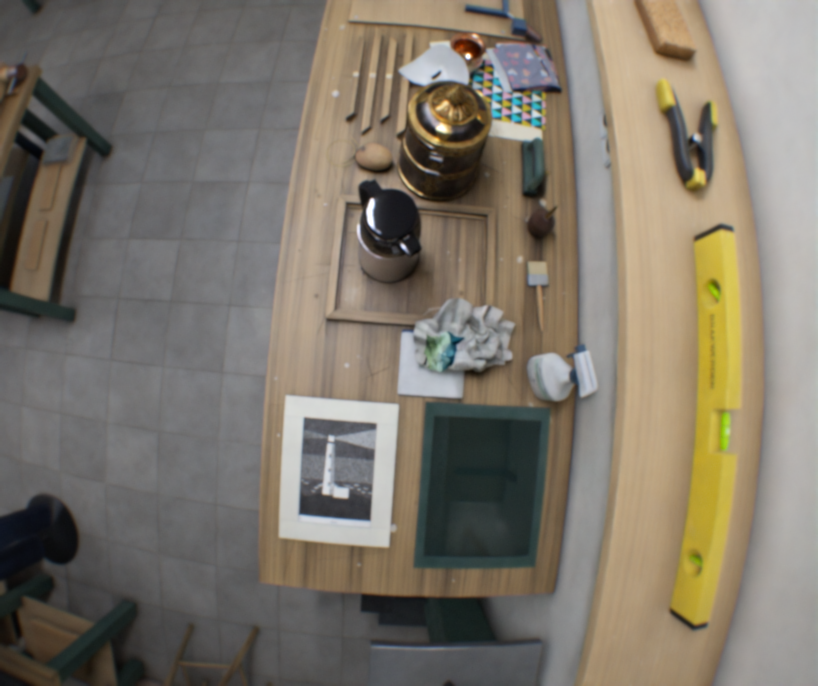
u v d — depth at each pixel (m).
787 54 0.363
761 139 0.441
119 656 1.660
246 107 2.018
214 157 1.979
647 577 0.410
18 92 1.195
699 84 0.488
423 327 0.996
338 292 1.024
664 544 0.415
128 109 1.987
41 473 1.749
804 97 0.353
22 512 1.473
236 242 1.939
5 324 1.818
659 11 0.467
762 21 0.391
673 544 0.416
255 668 1.714
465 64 1.013
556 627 0.930
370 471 0.986
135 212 1.927
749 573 0.406
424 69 1.087
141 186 1.943
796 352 0.395
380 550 0.970
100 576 1.713
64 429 1.787
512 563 0.979
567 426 1.027
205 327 1.888
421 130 0.829
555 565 0.986
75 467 1.770
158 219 1.930
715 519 0.370
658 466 0.424
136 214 1.926
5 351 1.802
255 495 1.820
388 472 0.986
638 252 0.449
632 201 0.456
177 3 2.084
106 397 1.822
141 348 1.859
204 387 1.859
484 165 1.088
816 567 0.308
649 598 0.407
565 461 1.017
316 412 0.992
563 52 1.162
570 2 1.073
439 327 0.995
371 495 0.980
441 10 1.132
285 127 2.015
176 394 1.847
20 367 1.801
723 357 0.396
